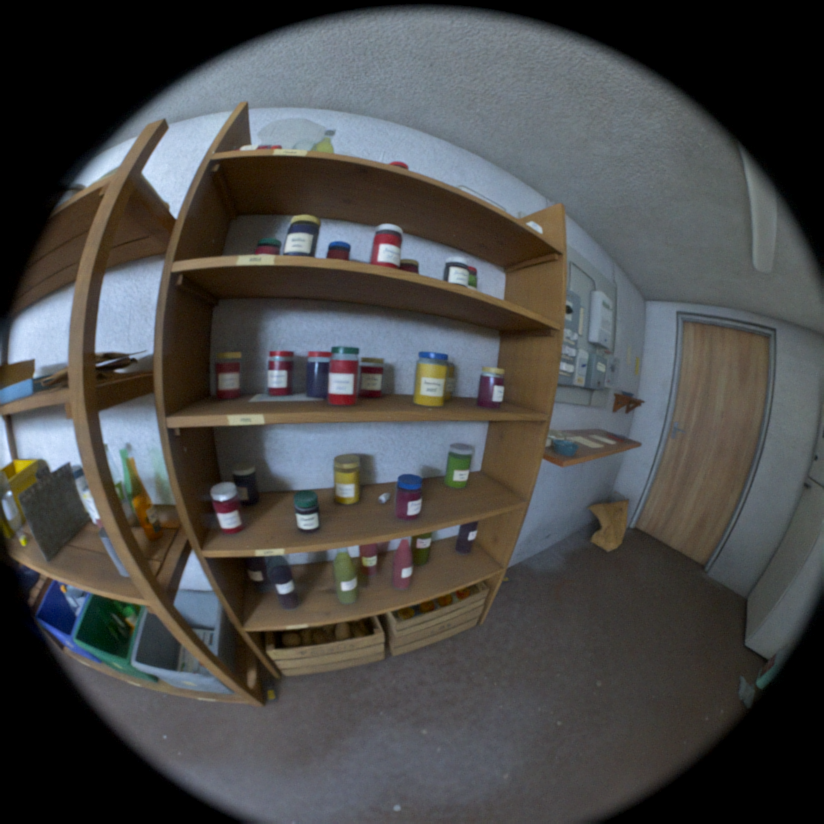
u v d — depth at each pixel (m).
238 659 0.541
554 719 0.447
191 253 0.268
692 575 1.001
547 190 0.711
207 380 0.493
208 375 0.497
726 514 0.942
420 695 0.624
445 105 0.329
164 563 0.326
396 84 0.232
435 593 0.742
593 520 1.945
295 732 0.362
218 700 0.330
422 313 0.729
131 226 0.145
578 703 0.488
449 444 0.915
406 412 0.504
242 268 0.301
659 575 1.126
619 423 1.625
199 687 0.313
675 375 1.384
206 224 0.276
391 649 0.802
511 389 0.846
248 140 0.224
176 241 0.205
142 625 0.316
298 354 0.611
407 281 0.428
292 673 0.597
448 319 0.772
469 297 0.494
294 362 0.613
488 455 0.970
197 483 0.420
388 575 0.805
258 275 0.349
